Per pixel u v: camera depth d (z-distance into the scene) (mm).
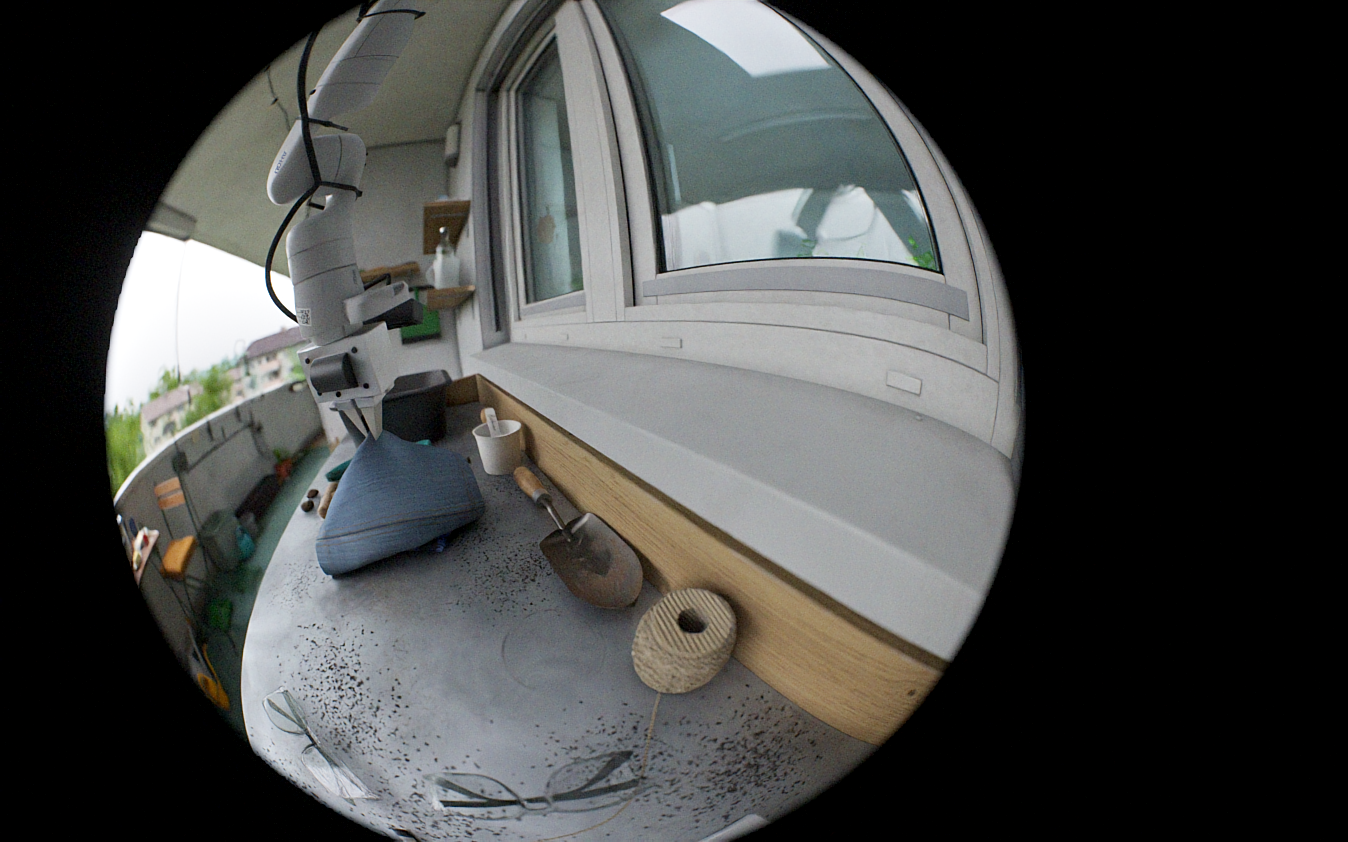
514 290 897
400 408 572
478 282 903
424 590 247
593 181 395
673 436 189
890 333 118
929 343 83
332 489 392
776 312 215
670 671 120
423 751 82
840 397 162
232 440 1388
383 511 266
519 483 419
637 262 400
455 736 103
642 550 255
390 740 82
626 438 228
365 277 1239
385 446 293
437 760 77
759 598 136
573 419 309
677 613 150
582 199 438
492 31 344
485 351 940
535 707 136
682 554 203
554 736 112
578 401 294
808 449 131
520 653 185
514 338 950
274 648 112
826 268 168
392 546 262
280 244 1673
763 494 123
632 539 268
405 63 409
